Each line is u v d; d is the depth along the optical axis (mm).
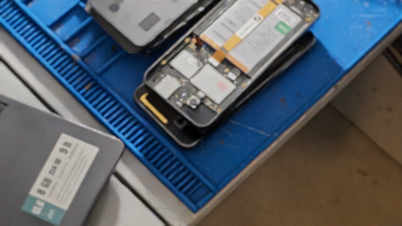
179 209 797
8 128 814
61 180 791
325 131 1757
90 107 835
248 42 836
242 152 816
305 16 851
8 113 820
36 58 860
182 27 858
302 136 1753
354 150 1738
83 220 775
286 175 1719
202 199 794
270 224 1677
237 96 811
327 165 1726
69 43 868
